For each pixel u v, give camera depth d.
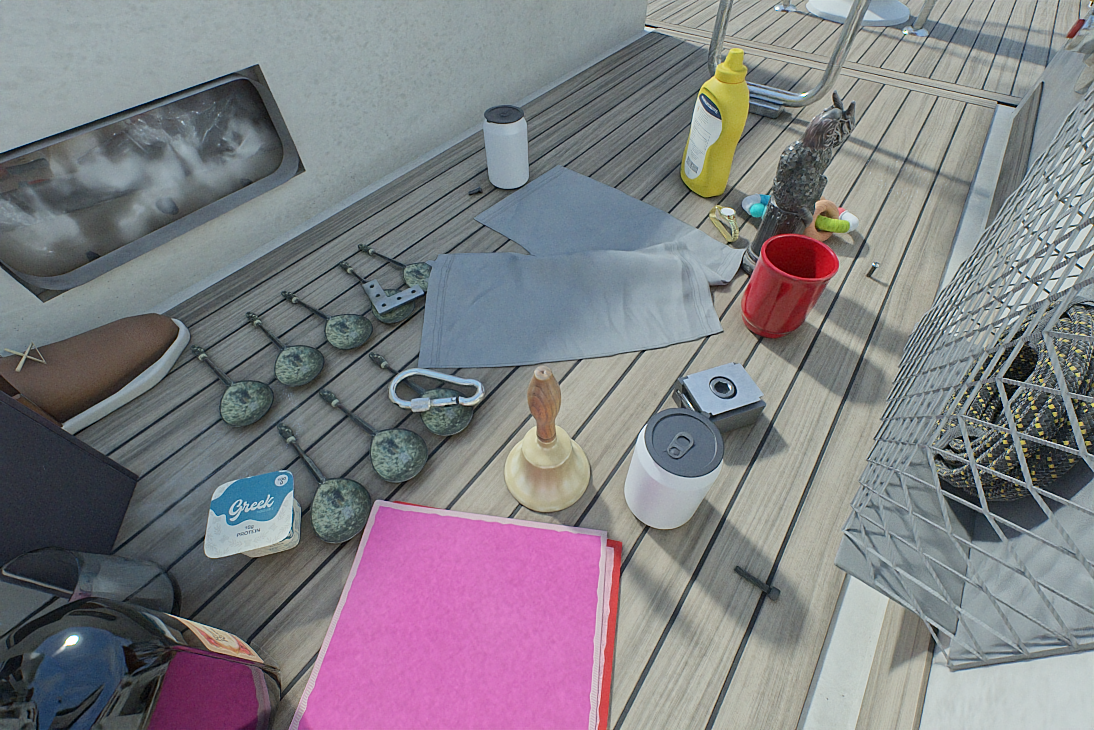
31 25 0.418
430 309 0.582
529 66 0.957
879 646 0.341
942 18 1.272
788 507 0.428
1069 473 0.258
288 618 0.374
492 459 0.460
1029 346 0.299
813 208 0.549
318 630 0.368
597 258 0.603
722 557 0.401
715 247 0.659
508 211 0.716
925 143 0.845
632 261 0.605
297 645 0.362
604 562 0.394
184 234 0.593
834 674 0.353
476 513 0.426
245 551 0.380
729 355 0.540
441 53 0.774
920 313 0.580
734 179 0.774
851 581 0.394
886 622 0.350
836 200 0.734
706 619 0.371
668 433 0.355
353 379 0.521
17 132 0.441
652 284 0.601
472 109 0.886
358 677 0.345
